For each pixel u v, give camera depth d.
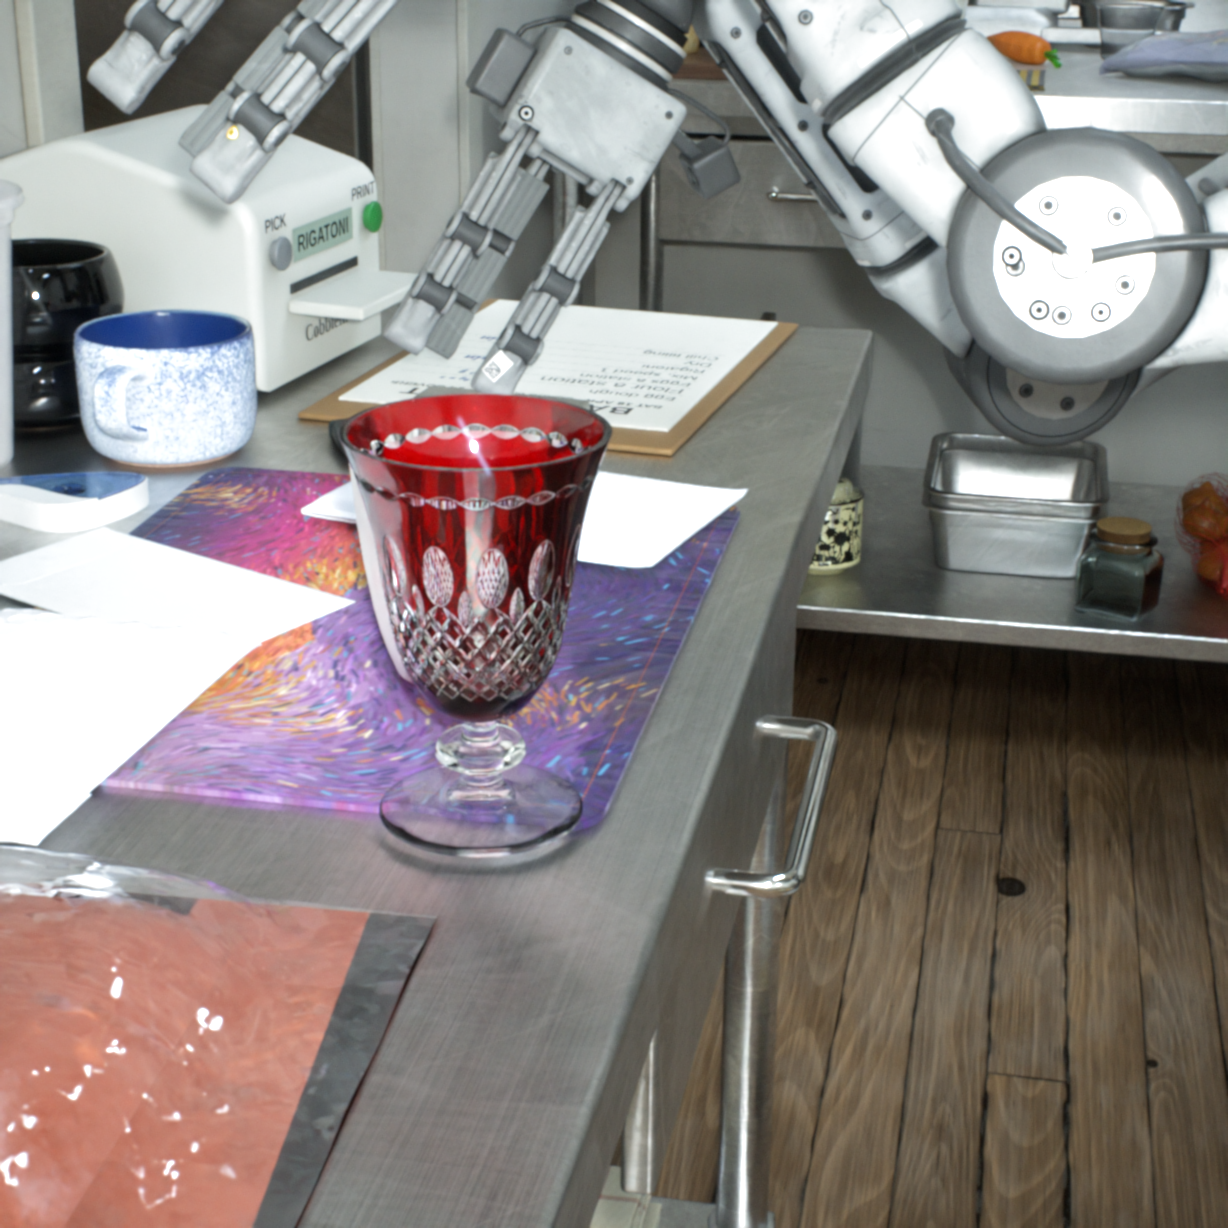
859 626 2.903
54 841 0.718
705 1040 2.249
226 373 1.103
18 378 1.153
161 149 1.241
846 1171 2.037
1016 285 0.797
